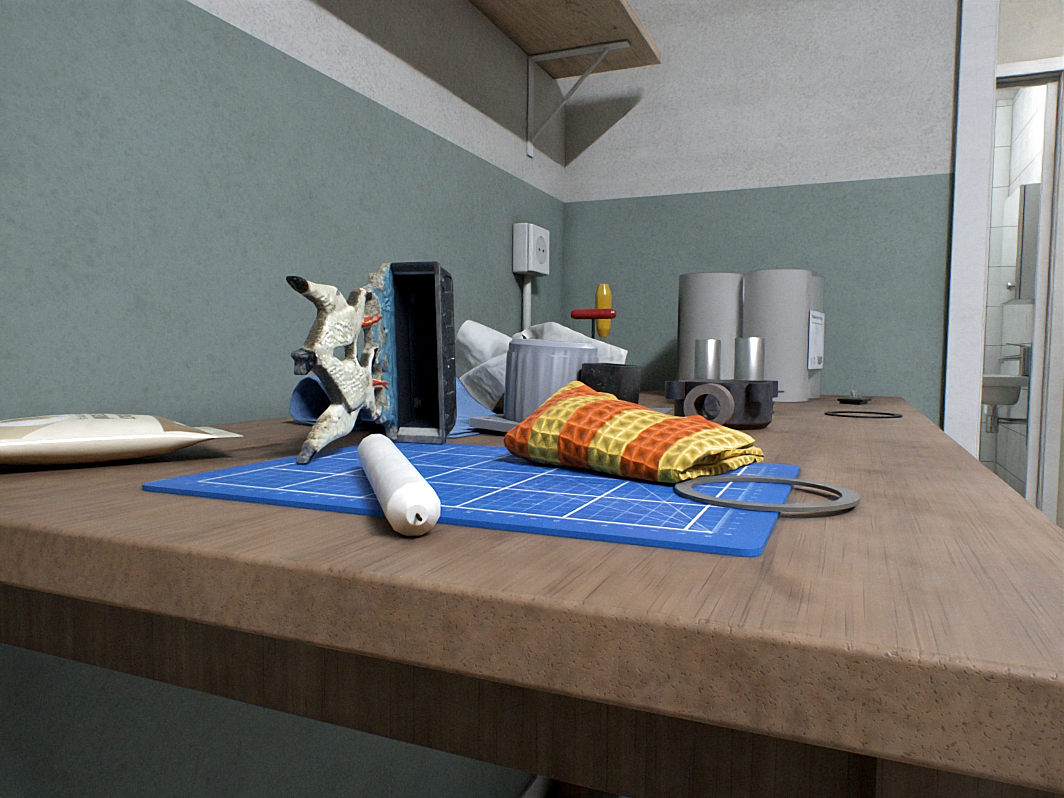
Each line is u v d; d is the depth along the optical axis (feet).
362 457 1.278
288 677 0.974
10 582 1.007
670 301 4.945
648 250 4.983
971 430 4.266
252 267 2.531
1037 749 0.549
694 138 4.825
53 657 1.938
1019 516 1.081
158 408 2.206
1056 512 9.893
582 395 1.548
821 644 0.606
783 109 4.606
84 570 0.946
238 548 0.868
